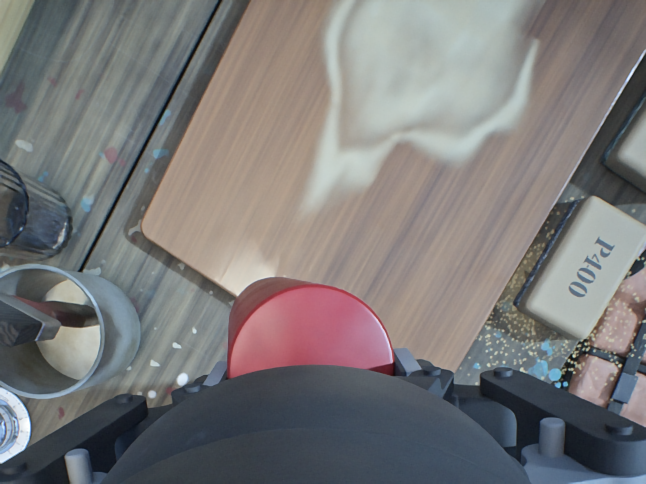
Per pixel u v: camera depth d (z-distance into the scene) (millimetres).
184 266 530
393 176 505
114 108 512
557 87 495
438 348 526
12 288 467
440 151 502
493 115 498
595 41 489
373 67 493
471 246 513
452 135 500
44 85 509
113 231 526
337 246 514
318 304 186
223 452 58
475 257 515
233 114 499
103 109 512
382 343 191
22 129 514
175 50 505
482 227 511
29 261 530
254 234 513
